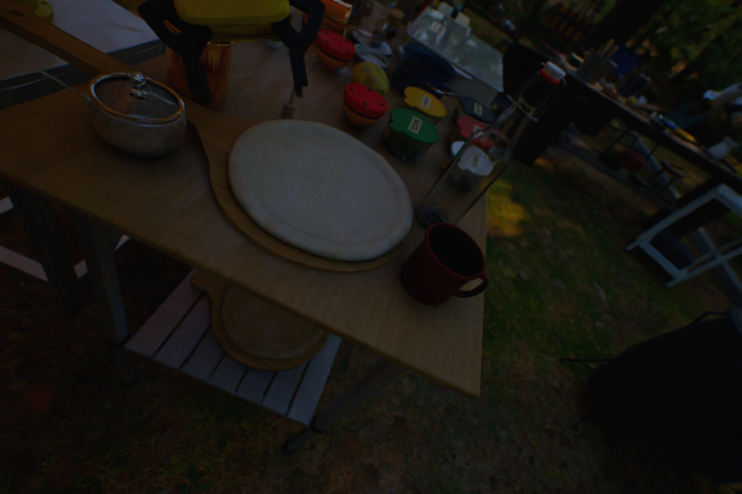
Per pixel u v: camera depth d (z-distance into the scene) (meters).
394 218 0.531
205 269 0.377
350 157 0.585
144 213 0.380
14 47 0.604
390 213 0.537
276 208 0.446
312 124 0.571
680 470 1.687
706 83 8.036
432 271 0.429
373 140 0.674
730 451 1.478
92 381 0.960
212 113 0.505
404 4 1.183
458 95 1.013
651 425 1.427
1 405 0.867
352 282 0.444
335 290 0.425
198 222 0.402
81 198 0.361
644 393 1.398
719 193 2.496
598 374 1.645
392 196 0.565
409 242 0.537
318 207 0.479
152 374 1.024
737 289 3.318
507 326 1.792
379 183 0.574
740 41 9.844
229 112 0.544
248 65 0.649
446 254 0.502
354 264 0.456
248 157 0.472
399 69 0.842
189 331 0.842
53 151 0.381
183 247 0.375
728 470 1.519
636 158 4.274
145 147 0.398
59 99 0.425
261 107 0.587
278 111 0.601
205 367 0.809
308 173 0.513
